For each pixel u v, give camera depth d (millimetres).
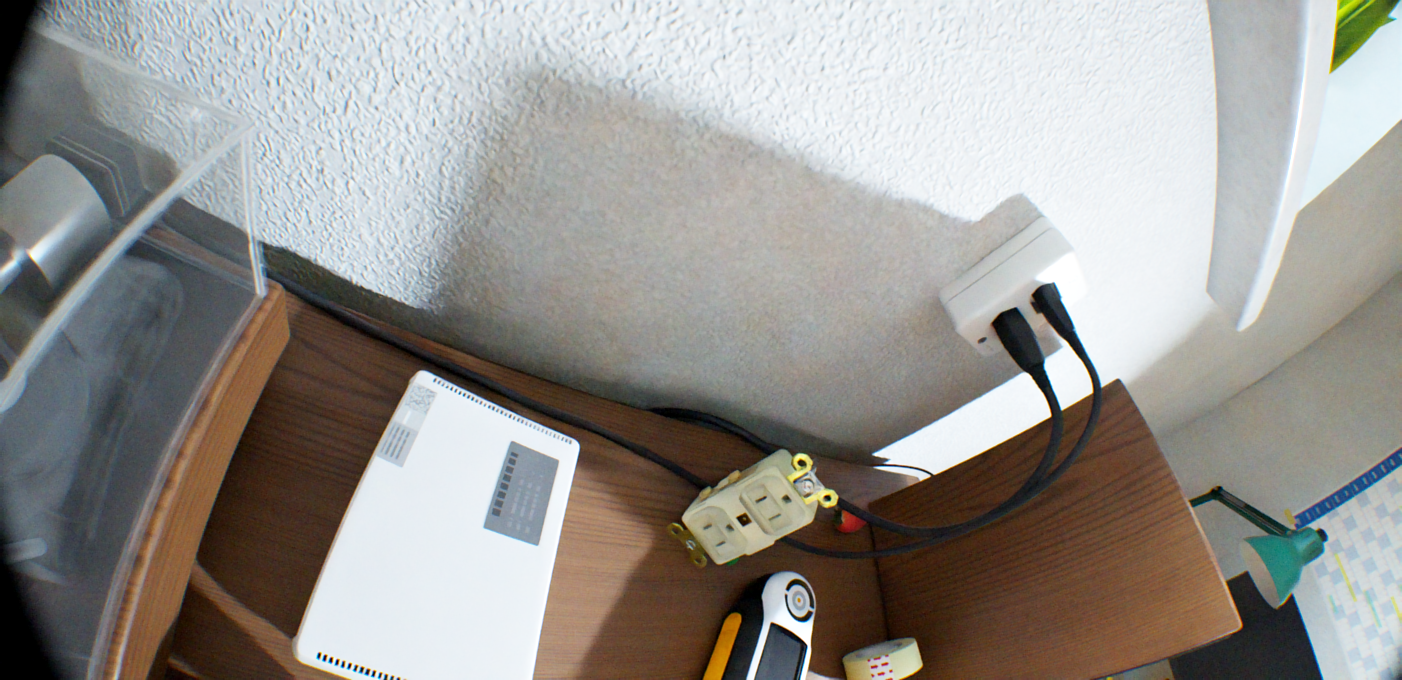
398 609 113
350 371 167
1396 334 405
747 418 379
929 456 540
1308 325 498
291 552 112
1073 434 261
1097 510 223
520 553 156
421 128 150
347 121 138
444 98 143
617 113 162
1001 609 242
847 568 322
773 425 396
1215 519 715
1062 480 253
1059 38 141
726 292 252
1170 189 210
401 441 148
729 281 245
